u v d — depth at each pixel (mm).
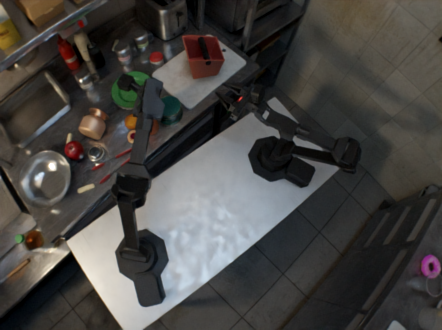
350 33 1407
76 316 1592
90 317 1602
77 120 1123
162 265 1041
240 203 1156
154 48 1276
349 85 1683
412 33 1126
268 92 2256
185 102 1176
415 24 1085
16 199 1055
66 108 1101
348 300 1231
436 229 1108
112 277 1014
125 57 1184
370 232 1662
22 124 1093
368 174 2103
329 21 1455
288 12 1472
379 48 1330
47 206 957
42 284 1484
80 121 1123
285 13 1466
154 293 963
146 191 769
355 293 1230
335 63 1647
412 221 1289
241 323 1683
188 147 1401
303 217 1947
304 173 1166
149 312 986
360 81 1591
